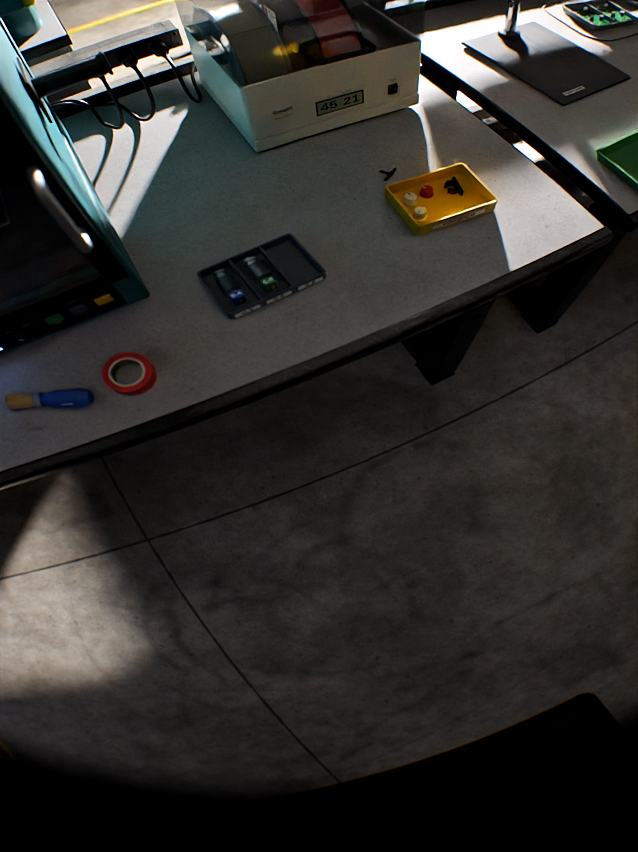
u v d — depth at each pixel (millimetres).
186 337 726
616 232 980
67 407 668
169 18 2561
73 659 1038
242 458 1363
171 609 1130
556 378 1395
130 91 1016
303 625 1086
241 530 1251
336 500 1277
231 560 1205
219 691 977
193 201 854
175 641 1074
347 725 888
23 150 450
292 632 1076
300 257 775
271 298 731
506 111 911
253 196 848
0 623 1099
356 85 834
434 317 711
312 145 898
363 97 862
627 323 1457
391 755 808
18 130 430
